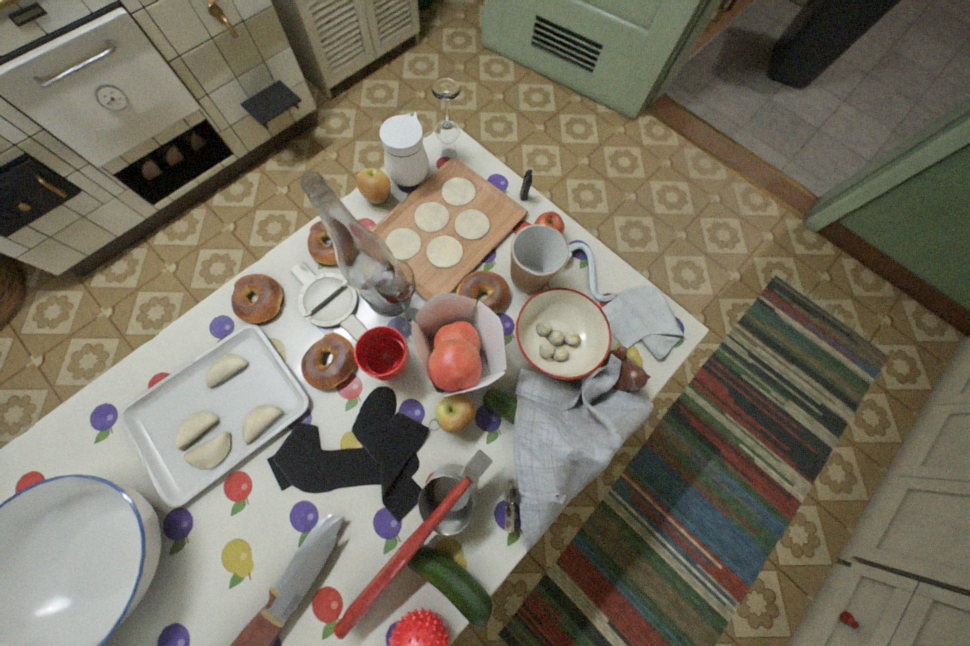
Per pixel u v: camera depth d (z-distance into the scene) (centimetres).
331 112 180.6
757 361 146.1
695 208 168.8
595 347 64.5
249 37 129.6
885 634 96.5
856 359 147.5
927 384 145.5
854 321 153.2
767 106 190.0
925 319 154.4
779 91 193.6
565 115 184.2
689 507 128.6
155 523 52.0
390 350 64.4
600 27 158.5
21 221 117.7
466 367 50.9
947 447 120.3
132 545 55.0
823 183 175.3
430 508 55.7
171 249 154.8
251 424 59.2
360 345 57.0
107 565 54.2
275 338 66.0
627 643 115.7
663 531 126.0
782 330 150.6
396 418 61.0
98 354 140.0
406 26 183.1
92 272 150.5
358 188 71.4
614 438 52.2
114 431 60.3
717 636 117.0
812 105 191.1
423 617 49.0
